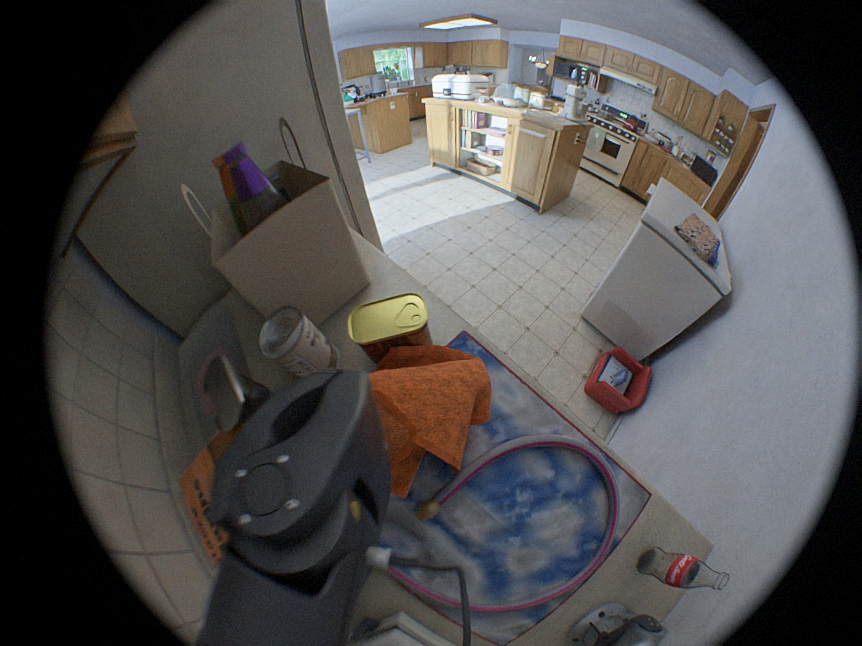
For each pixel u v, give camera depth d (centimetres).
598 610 13.1
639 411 94.5
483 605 16.5
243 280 21.7
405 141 296.3
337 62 213.0
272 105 24.7
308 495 6.2
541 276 160.4
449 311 38.6
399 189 223.2
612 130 182.5
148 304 24.3
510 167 177.2
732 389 37.7
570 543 21.1
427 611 16.6
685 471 39.3
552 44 185.5
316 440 8.5
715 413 41.0
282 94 24.2
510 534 22.7
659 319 93.3
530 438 27.5
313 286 32.0
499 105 141.1
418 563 7.4
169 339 34.0
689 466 39.1
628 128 168.3
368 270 43.4
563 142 134.9
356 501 8.5
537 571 19.5
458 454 22.4
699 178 121.4
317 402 12.5
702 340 70.6
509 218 193.4
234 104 17.6
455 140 192.0
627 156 194.7
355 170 54.6
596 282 158.7
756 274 39.1
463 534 23.0
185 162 17.4
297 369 26.9
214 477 5.4
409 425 18.7
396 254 172.5
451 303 149.9
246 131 24.9
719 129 60.4
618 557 18.4
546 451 27.9
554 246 176.3
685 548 15.1
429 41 248.5
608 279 107.3
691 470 37.1
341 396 11.6
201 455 17.4
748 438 22.0
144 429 13.9
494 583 19.0
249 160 16.1
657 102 117.4
